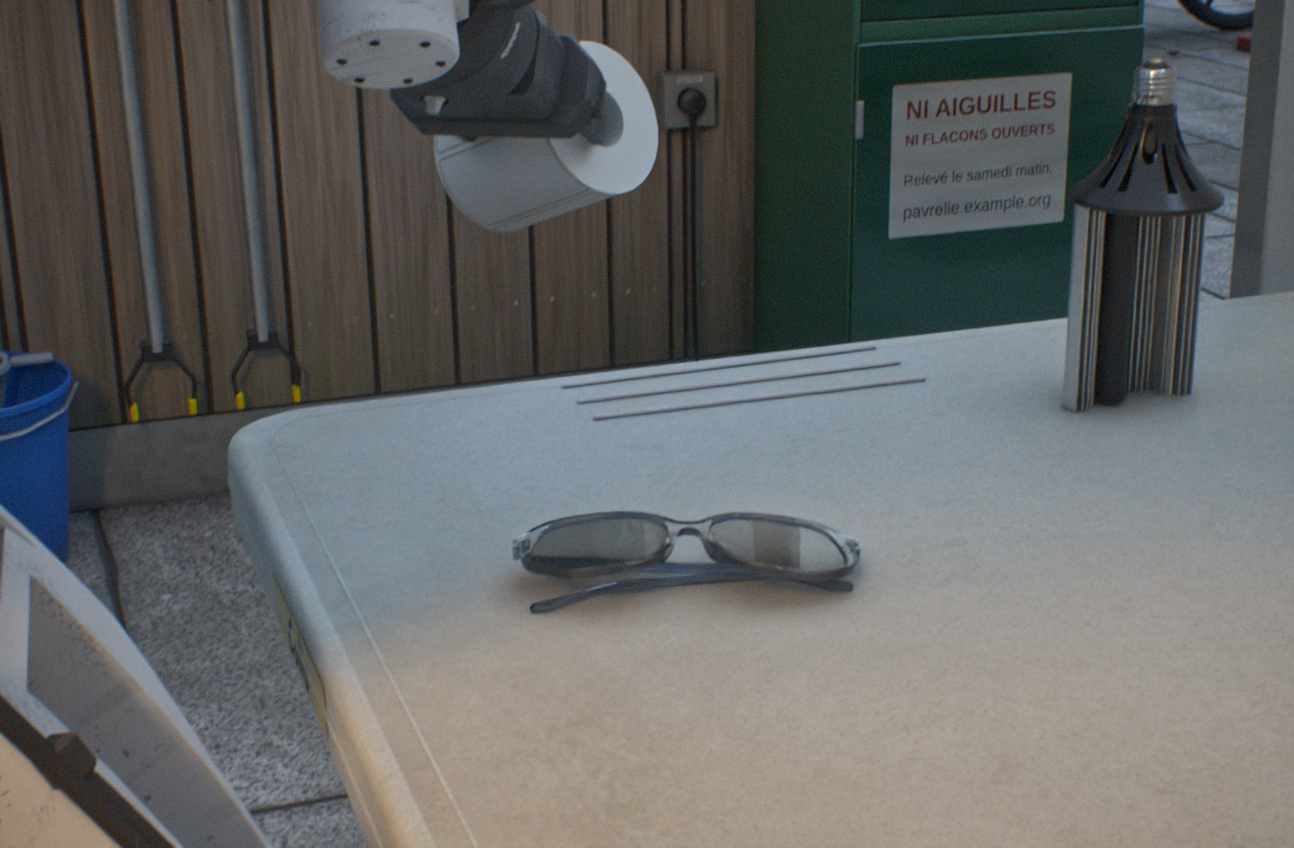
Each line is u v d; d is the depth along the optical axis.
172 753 0.645
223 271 2.871
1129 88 2.867
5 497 2.576
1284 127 1.482
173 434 2.923
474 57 1.009
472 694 0.739
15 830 0.510
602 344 3.111
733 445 0.994
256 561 0.939
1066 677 0.748
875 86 2.728
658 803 0.663
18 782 0.507
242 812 0.660
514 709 0.727
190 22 2.746
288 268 2.905
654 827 0.648
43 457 2.607
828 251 2.872
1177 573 0.839
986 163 2.825
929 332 2.880
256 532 0.925
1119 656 0.764
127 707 0.635
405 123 2.894
